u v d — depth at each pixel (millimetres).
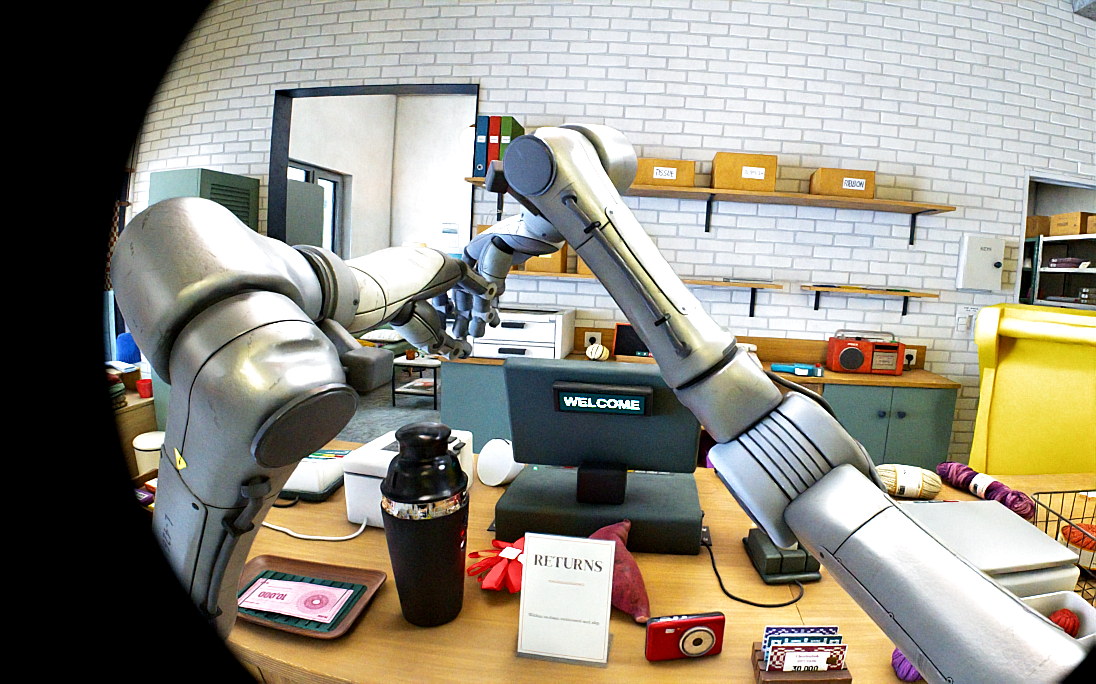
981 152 2374
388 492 515
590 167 393
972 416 2522
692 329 386
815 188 2255
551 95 2363
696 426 753
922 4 2295
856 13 2308
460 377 2167
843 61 2334
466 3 2313
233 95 2362
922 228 2421
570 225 386
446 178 5686
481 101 2370
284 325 190
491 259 498
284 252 245
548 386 725
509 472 926
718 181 2184
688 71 2347
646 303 379
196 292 174
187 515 188
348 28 2325
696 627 520
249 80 2353
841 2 2300
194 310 177
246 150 2394
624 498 767
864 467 351
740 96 2357
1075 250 4984
